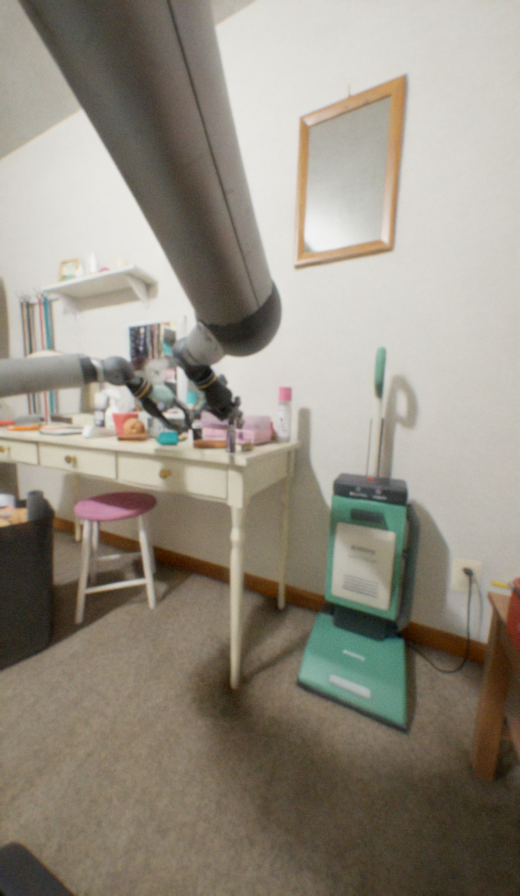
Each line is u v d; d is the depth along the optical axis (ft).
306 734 2.561
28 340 6.390
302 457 4.022
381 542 2.933
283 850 1.882
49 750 2.386
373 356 3.501
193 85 0.491
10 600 3.028
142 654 3.336
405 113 3.105
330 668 2.973
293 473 3.959
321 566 4.082
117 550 5.714
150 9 0.410
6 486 7.488
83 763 2.306
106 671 3.109
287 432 3.618
